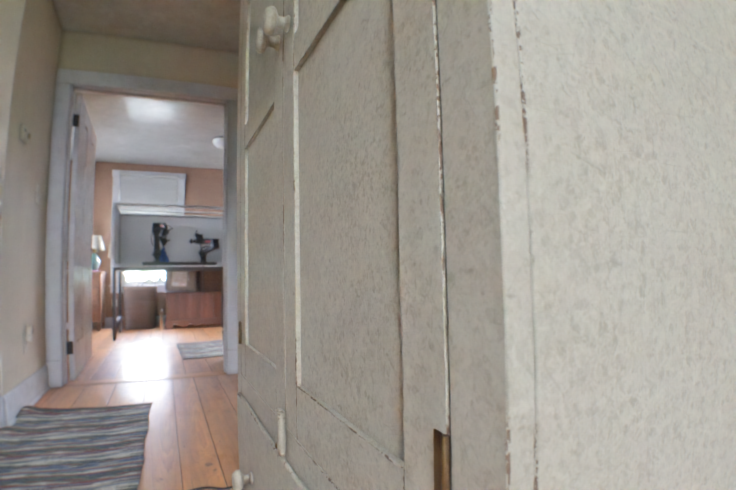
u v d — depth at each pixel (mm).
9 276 1955
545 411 223
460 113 249
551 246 232
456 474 249
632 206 266
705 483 295
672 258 284
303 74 561
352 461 389
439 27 268
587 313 242
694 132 310
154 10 2617
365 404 380
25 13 1938
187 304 5975
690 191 300
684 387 283
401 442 322
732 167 336
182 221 5911
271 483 649
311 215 525
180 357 3715
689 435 285
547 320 228
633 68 280
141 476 1418
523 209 225
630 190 267
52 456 1519
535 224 228
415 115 295
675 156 294
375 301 364
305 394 519
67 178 2746
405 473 302
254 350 828
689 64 317
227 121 3169
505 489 212
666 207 284
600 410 243
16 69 1913
